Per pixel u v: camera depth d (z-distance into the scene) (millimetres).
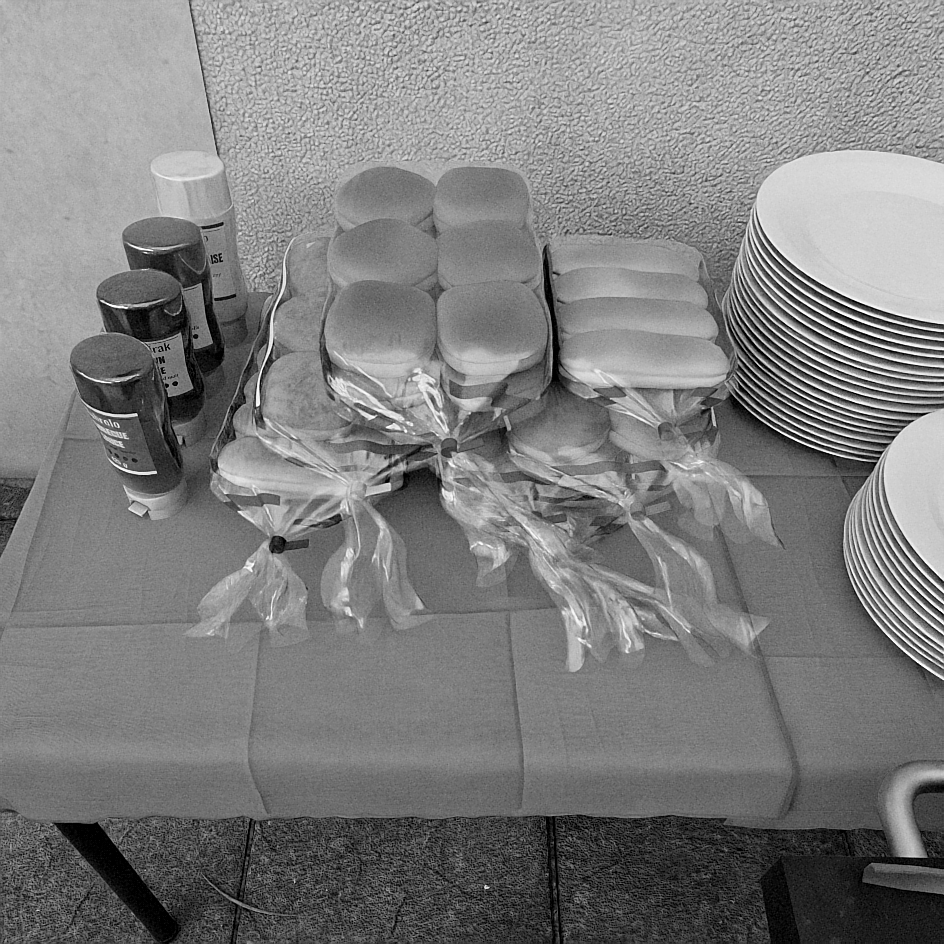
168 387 862
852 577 824
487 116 1216
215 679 750
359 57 1155
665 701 756
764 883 594
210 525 861
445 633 790
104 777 717
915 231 914
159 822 1352
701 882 1328
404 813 770
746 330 936
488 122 1222
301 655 769
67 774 711
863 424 890
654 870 1337
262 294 1101
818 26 1125
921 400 860
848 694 768
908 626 757
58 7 1105
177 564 828
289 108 1207
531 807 758
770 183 935
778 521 897
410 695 749
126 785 727
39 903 1268
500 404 736
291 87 1185
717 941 1274
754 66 1163
